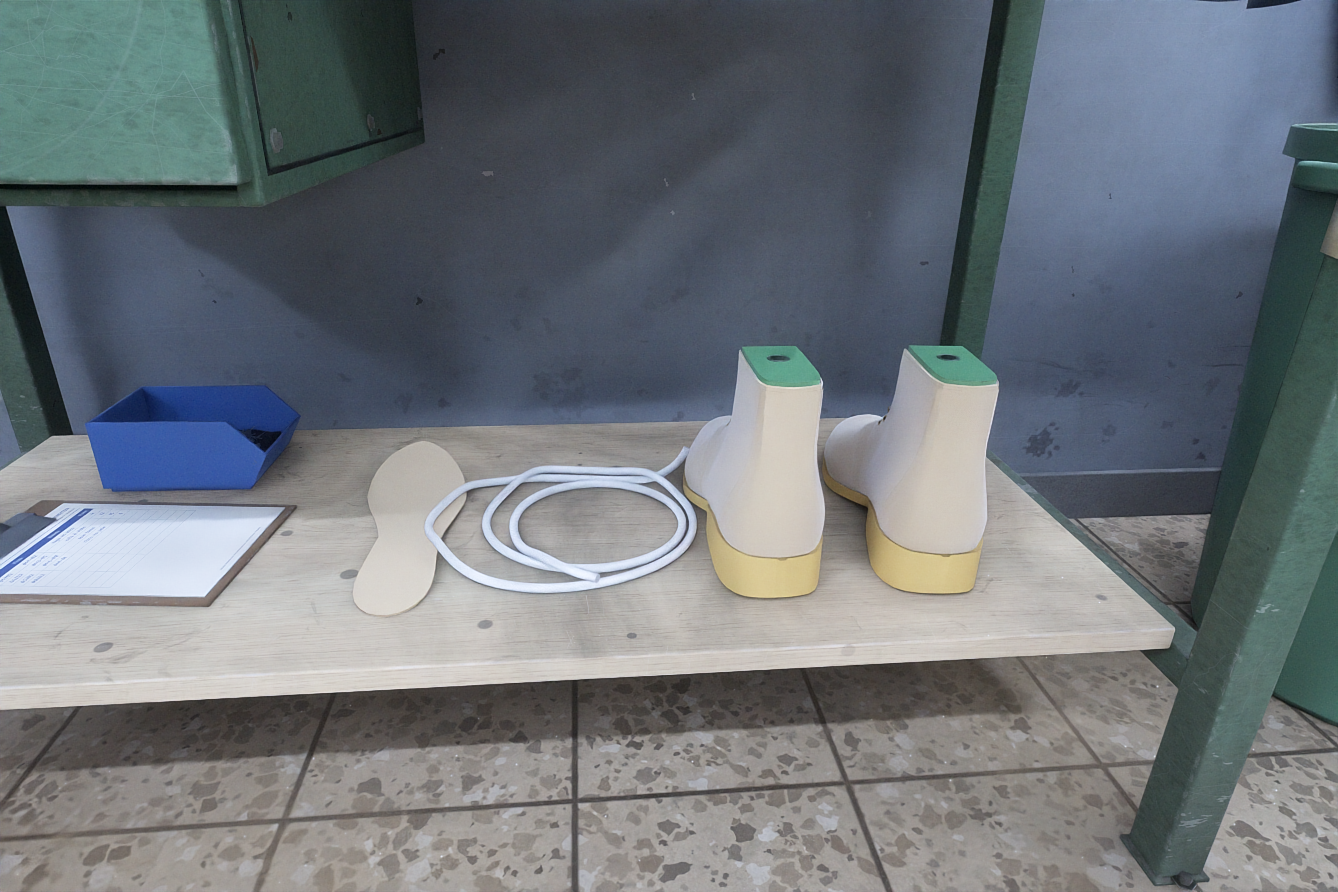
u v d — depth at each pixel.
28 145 0.371
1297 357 0.524
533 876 0.664
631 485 0.828
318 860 0.674
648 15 0.918
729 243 1.029
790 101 0.969
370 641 0.603
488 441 0.942
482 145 0.955
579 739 0.803
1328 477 0.523
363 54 0.609
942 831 0.711
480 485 0.821
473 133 0.949
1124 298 1.113
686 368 1.090
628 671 0.598
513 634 0.613
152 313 0.994
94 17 0.354
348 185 0.958
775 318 1.075
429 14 0.896
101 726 0.809
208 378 1.032
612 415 1.107
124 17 0.355
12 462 0.917
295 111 0.458
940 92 0.982
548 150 0.964
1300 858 0.691
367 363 1.045
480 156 0.960
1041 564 0.716
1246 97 1.021
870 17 0.942
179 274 0.979
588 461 0.896
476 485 0.817
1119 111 1.012
